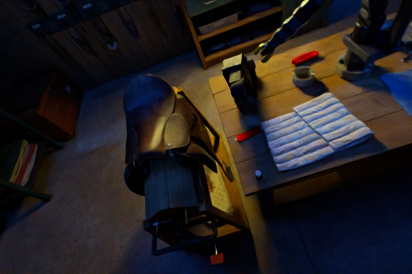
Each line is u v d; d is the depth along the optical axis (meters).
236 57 1.028
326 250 1.344
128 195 1.916
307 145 0.905
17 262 1.826
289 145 0.923
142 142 0.879
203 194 0.943
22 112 2.182
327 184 1.336
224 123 1.091
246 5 2.430
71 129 2.504
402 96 0.926
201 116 1.530
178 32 2.660
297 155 0.891
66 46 2.500
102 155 2.259
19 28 2.255
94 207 1.935
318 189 1.333
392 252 1.260
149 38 2.640
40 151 2.207
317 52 1.172
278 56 1.264
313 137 0.916
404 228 1.307
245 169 0.926
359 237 1.338
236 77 0.946
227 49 2.531
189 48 2.864
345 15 2.522
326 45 1.215
